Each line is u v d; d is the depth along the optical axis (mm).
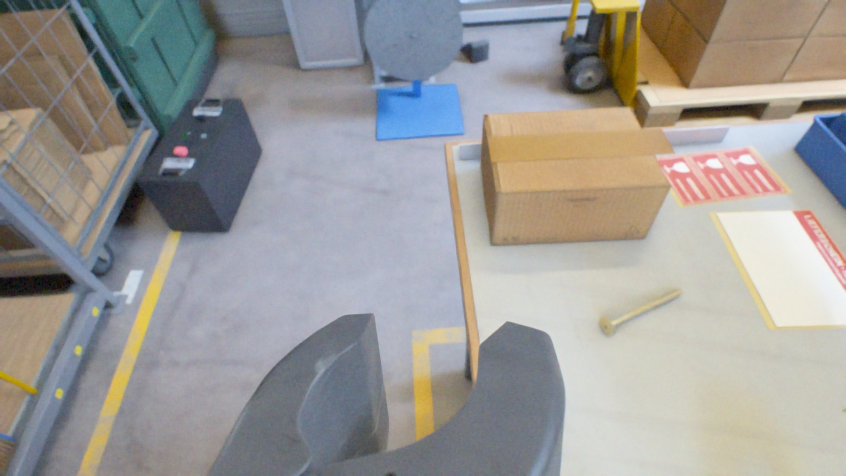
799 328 522
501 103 2233
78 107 1708
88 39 1683
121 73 1795
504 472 100
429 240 1717
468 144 707
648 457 446
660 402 478
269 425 117
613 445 454
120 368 1447
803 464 434
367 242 1725
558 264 595
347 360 150
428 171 1953
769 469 433
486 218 650
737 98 1941
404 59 1922
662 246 605
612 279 576
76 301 1485
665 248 602
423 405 1331
